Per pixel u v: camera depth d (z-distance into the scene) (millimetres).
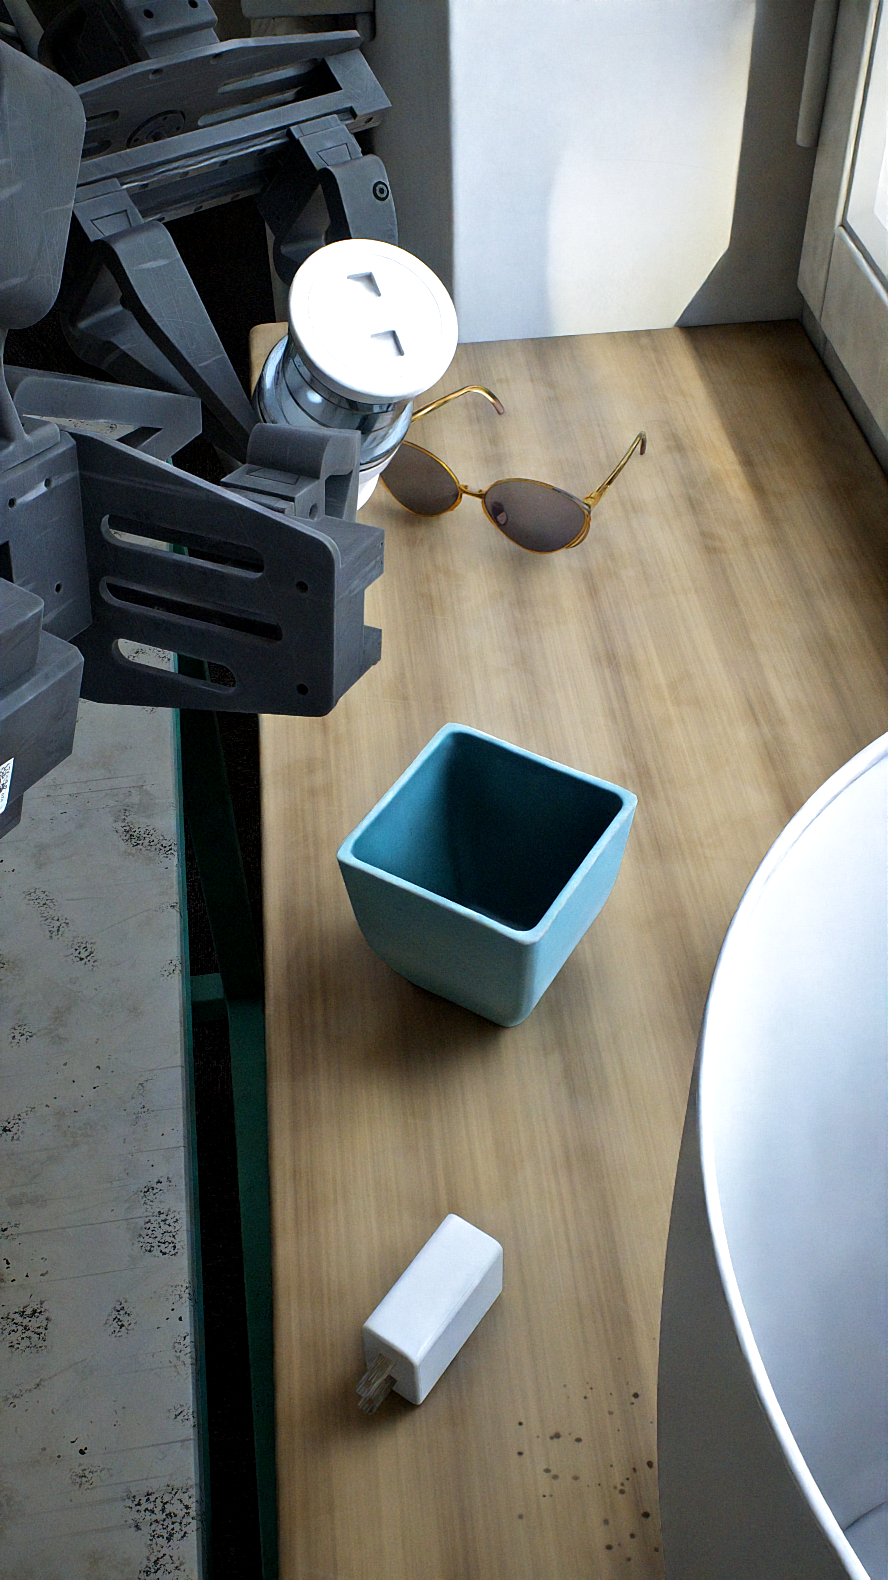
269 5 1559
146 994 652
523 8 879
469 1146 578
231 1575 1245
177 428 428
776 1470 194
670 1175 567
